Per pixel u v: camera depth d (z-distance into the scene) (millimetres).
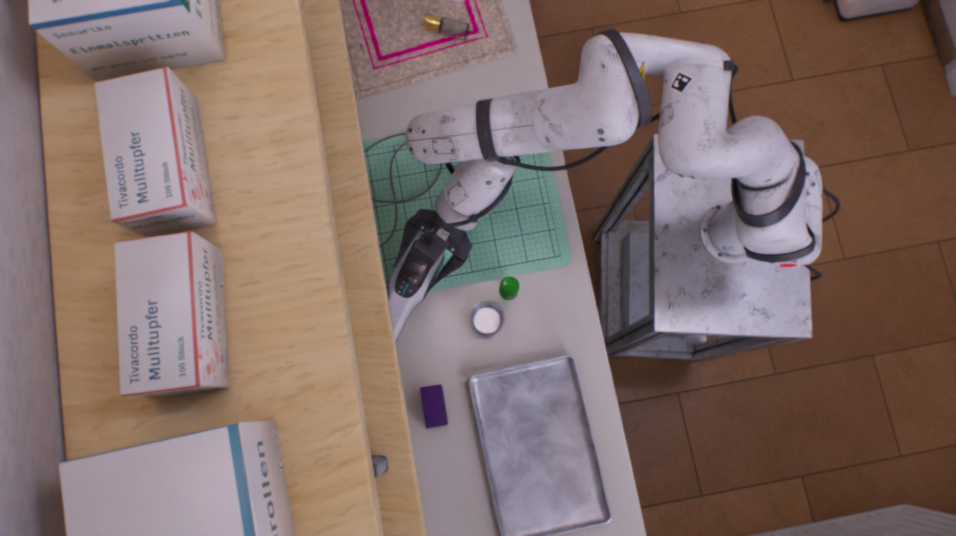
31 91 590
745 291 1357
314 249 567
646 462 2059
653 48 890
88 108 593
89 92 595
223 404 545
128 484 456
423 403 1162
